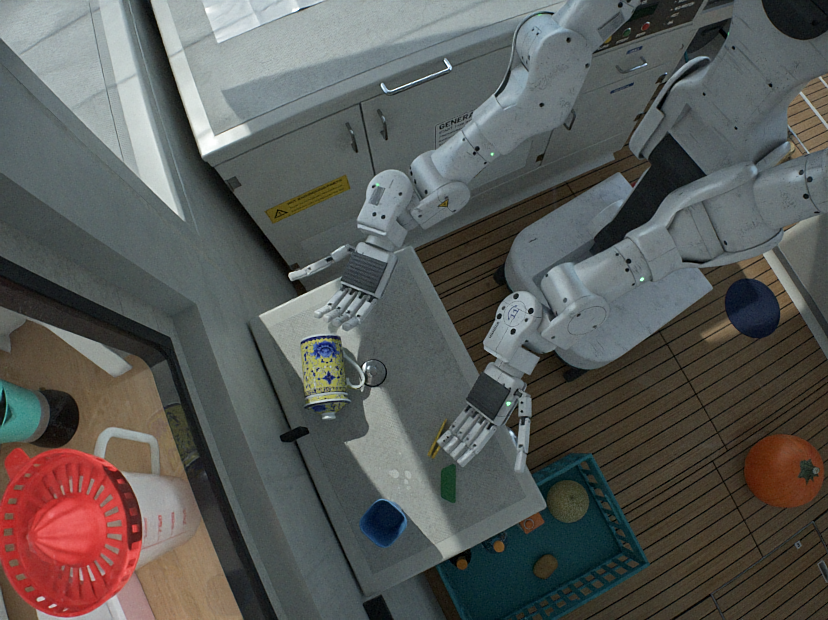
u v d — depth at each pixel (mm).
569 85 685
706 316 1876
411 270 950
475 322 1881
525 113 721
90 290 492
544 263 1540
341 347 868
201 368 670
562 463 1617
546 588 1610
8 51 405
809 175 567
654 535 1660
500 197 1972
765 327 1856
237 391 702
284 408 882
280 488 683
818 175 555
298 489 763
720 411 1775
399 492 839
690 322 1871
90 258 489
